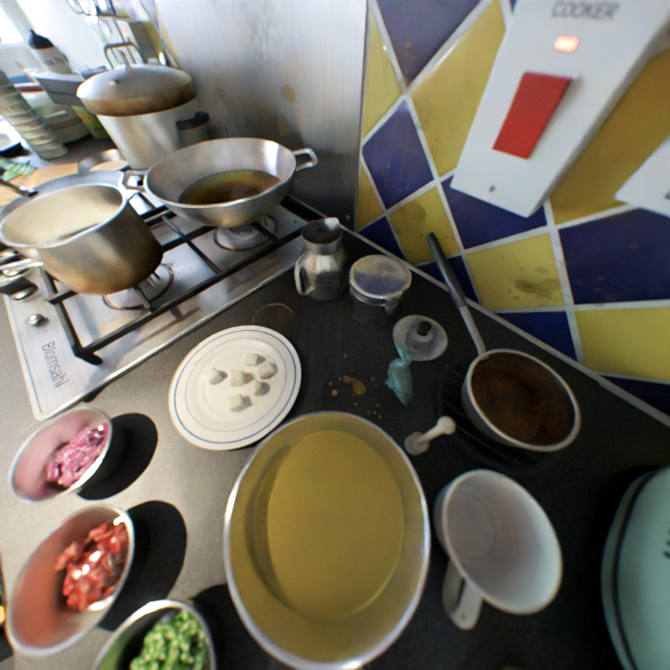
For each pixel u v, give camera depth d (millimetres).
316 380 321
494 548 220
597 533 231
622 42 144
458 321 368
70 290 353
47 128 691
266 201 367
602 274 249
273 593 184
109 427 254
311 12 298
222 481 260
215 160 467
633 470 258
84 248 287
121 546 218
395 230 409
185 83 440
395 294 307
